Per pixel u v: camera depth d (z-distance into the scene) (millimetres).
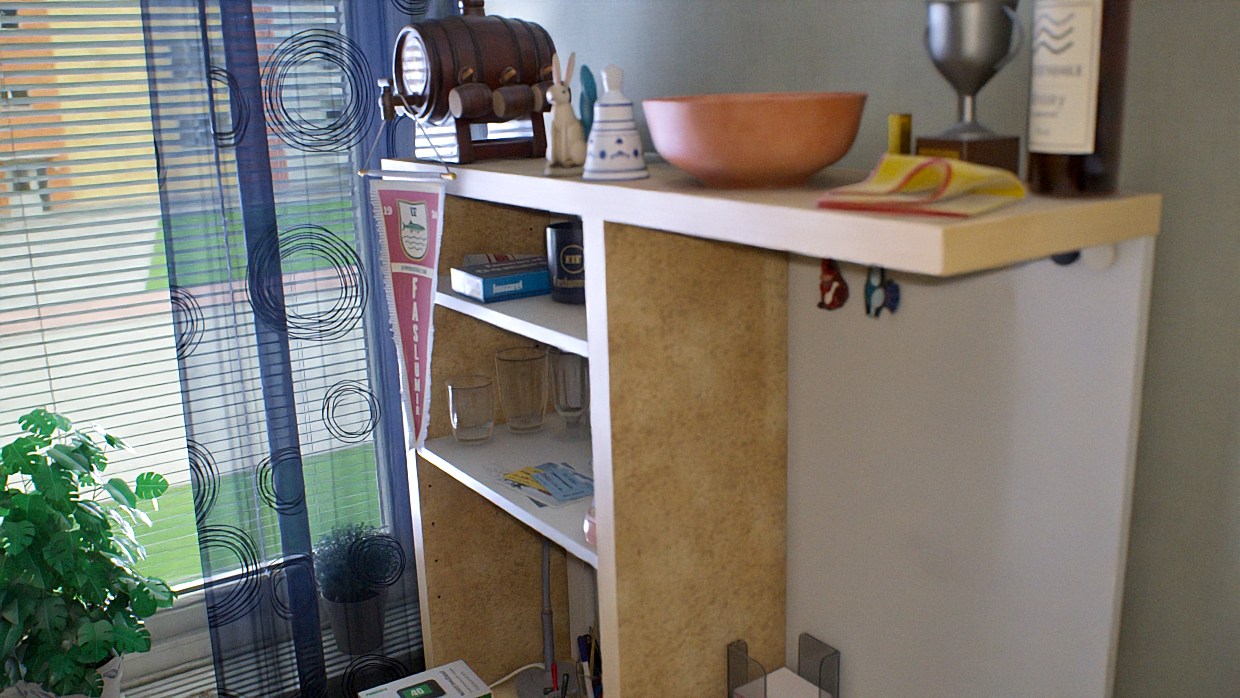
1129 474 983
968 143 978
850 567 1301
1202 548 980
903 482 1207
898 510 1220
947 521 1162
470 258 1656
